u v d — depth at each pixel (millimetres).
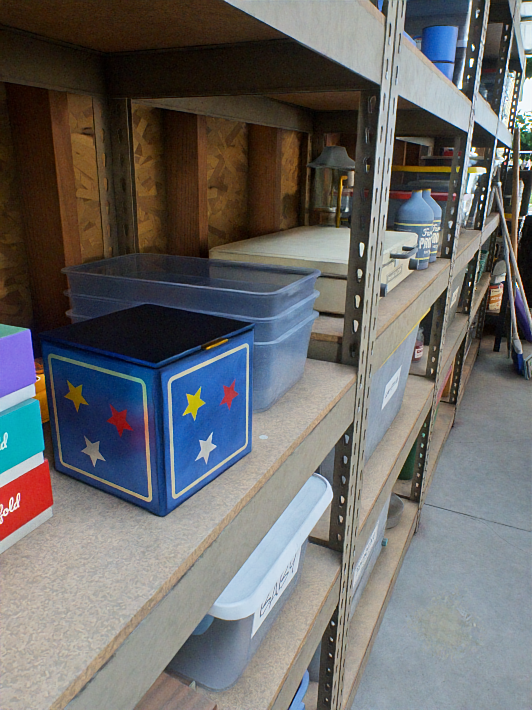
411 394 1607
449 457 2400
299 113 1557
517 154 3296
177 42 757
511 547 1834
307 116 1612
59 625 354
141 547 428
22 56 730
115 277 969
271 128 1505
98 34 720
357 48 575
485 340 4068
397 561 1593
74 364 468
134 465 462
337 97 1311
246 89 779
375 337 856
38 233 894
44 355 487
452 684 1341
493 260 3703
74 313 923
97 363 452
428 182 2517
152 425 437
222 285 1022
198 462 490
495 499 2101
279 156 1539
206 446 496
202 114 1122
